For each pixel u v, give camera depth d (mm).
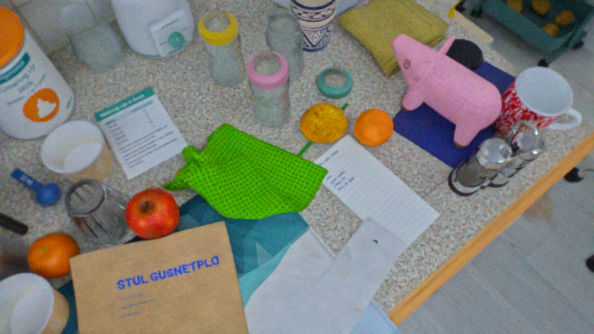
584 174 1602
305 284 615
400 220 649
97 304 600
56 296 572
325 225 655
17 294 592
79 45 819
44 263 584
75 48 816
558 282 1512
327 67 790
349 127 732
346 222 657
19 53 614
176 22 736
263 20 843
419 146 712
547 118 635
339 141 711
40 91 670
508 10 1859
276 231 650
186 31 764
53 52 812
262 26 836
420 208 657
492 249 1567
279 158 700
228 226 654
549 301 1484
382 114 682
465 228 651
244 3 864
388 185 675
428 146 710
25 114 675
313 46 788
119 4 705
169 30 738
